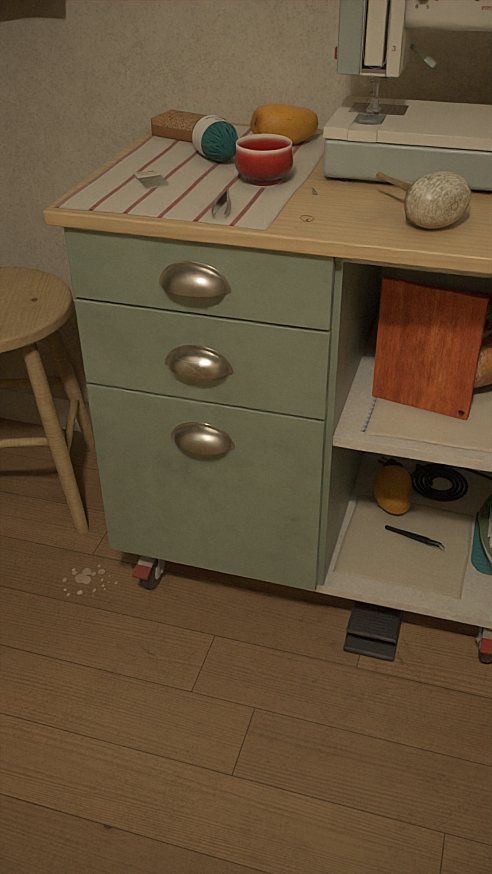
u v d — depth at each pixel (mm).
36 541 1717
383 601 1415
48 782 1284
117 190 1196
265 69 1426
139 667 1457
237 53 1425
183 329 1196
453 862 1178
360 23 1110
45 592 1603
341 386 1254
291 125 1311
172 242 1121
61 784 1281
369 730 1351
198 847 1200
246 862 1182
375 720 1366
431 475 1670
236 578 1626
